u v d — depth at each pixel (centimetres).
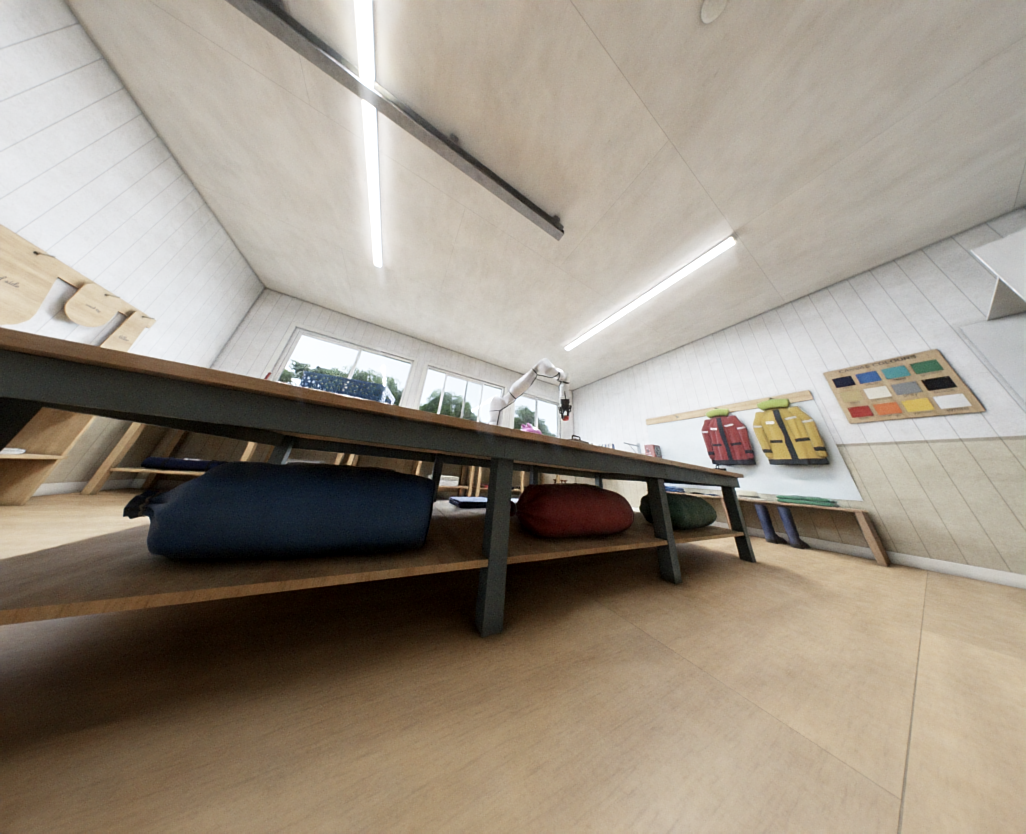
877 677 59.3
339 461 265.6
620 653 59.9
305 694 42.6
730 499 169.8
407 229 230.1
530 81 137.9
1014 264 118.1
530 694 46.4
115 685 41.3
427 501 71.5
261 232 246.4
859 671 60.9
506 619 69.9
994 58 118.8
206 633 54.7
